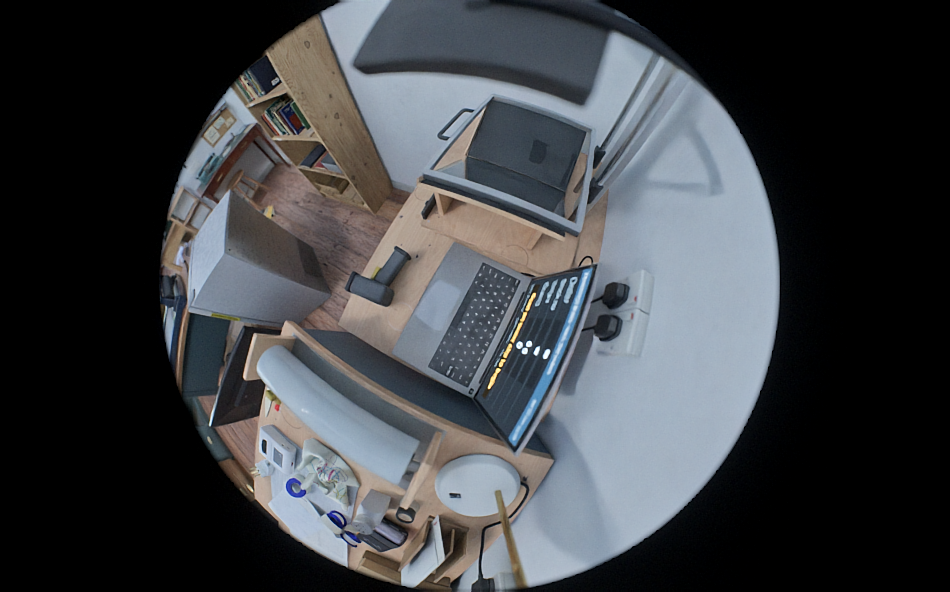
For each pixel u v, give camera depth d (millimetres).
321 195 1517
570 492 206
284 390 221
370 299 440
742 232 105
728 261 126
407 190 1474
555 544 137
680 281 211
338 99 644
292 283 897
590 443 247
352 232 1405
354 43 410
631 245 385
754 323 76
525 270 523
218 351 724
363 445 210
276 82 428
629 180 460
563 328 298
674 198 254
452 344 463
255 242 685
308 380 251
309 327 1222
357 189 1134
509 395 321
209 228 495
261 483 221
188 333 482
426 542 196
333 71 510
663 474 100
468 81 546
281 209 1506
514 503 258
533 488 267
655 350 219
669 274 240
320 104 579
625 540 70
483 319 477
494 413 325
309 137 709
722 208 139
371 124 905
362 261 1344
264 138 1158
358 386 320
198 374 534
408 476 268
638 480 123
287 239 1021
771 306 57
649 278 276
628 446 174
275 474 240
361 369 371
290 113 612
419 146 989
